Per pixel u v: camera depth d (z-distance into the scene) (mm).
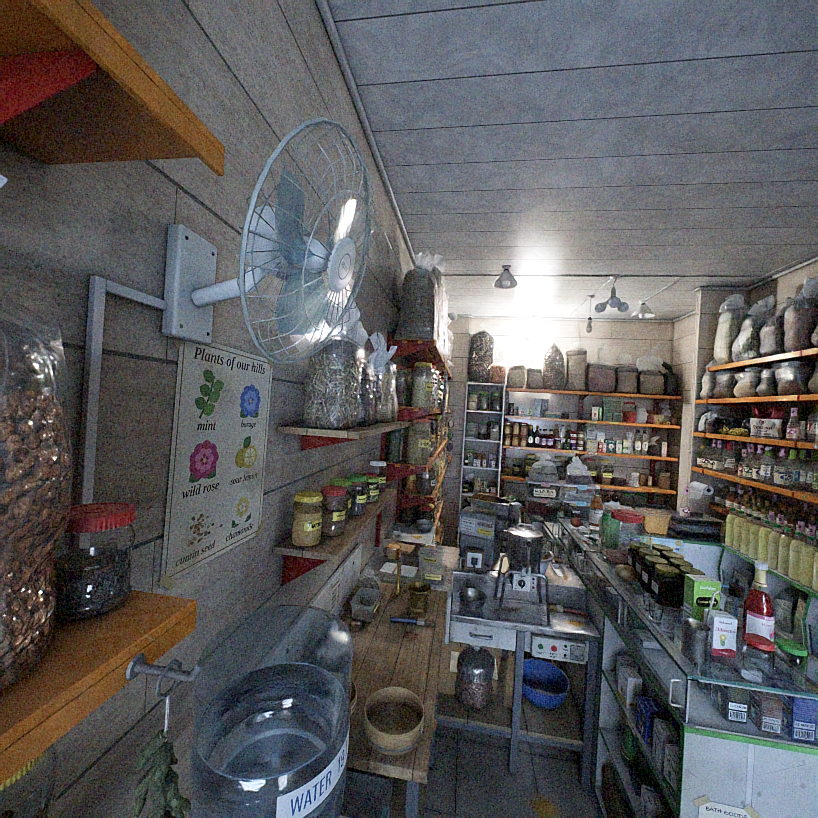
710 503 3436
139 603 418
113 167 562
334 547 1128
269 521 1081
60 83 308
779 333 2607
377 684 1278
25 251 459
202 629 821
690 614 1404
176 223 686
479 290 3950
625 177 1968
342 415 1097
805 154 1727
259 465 1005
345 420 1108
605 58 1325
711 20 1179
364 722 1083
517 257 3057
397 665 1378
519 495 4835
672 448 4524
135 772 667
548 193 2150
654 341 4685
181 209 695
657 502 4657
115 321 580
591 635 1853
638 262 3014
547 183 2058
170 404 696
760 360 2709
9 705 276
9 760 257
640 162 1847
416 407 2406
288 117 1053
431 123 1675
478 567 2221
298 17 1075
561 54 1320
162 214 654
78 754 562
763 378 2690
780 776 1114
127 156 446
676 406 4491
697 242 2624
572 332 4838
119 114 378
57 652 333
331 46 1312
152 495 668
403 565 2236
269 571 1098
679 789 1164
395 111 1619
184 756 788
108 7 541
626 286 3571
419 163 1954
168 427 695
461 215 2451
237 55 824
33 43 305
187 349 726
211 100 754
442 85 1475
